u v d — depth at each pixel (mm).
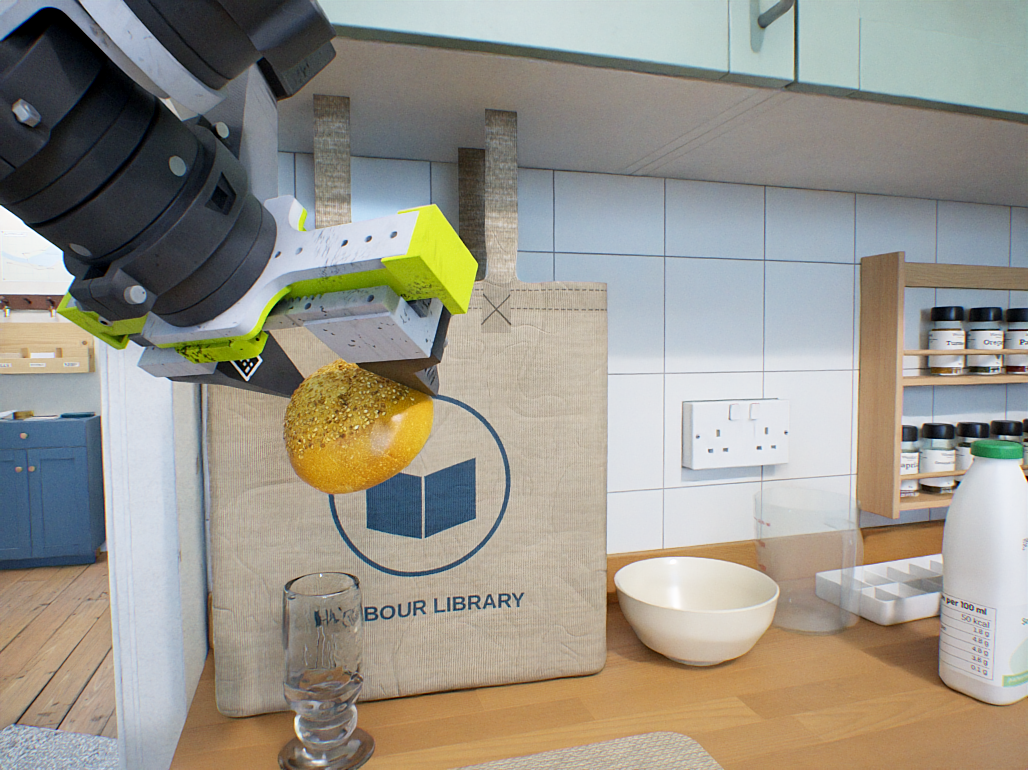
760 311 922
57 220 198
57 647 2800
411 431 303
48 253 4002
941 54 597
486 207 622
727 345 910
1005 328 1049
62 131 181
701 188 889
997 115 633
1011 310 1015
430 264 217
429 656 629
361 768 526
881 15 587
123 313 217
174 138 209
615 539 878
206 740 563
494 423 636
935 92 597
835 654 716
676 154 767
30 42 170
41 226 201
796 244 934
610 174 852
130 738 719
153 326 253
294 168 748
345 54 498
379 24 462
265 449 583
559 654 656
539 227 830
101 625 3032
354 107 610
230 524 578
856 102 599
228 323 235
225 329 235
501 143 623
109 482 717
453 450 629
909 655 709
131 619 712
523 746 556
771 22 537
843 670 679
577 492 647
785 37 551
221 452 573
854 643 741
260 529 587
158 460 715
